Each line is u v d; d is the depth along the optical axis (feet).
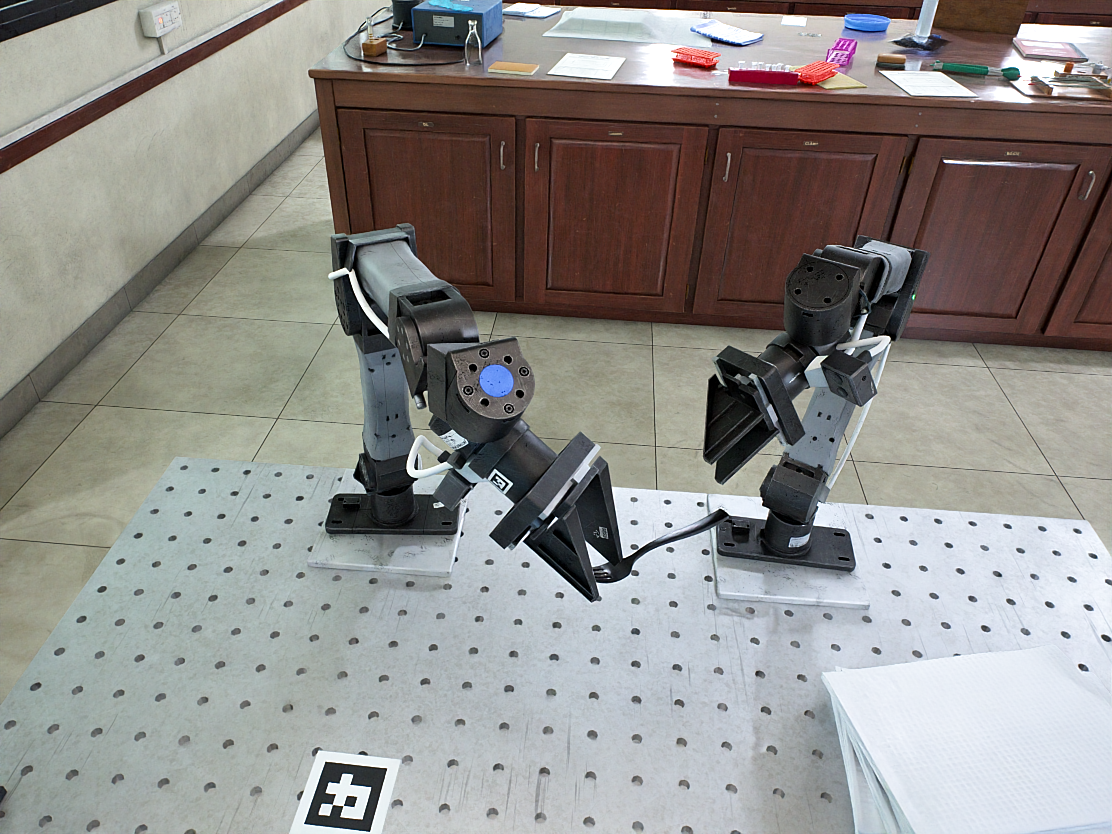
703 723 3.100
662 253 9.565
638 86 8.483
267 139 14.076
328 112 8.990
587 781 2.905
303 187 13.779
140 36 10.140
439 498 2.440
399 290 2.405
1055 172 8.615
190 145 11.525
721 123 8.682
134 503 7.489
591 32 10.315
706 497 4.129
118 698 3.135
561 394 9.034
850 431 8.597
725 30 10.399
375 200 9.510
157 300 10.549
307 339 9.855
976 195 8.831
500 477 2.226
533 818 2.794
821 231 9.227
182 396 8.855
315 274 11.228
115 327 9.986
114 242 9.906
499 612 3.509
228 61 12.470
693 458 8.182
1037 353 9.944
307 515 3.965
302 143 15.574
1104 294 9.356
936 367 9.642
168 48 10.787
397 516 3.788
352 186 9.431
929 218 9.026
